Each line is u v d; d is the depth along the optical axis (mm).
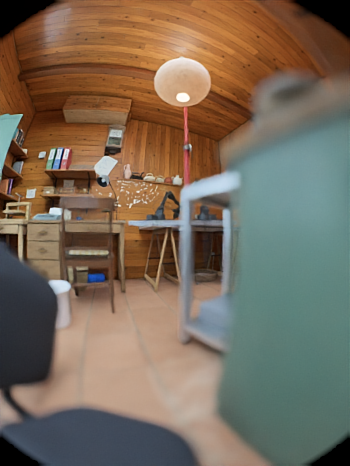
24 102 999
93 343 678
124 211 2144
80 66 901
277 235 226
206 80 935
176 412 313
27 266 370
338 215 130
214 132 2718
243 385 237
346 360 79
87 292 1476
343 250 124
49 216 1373
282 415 120
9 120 730
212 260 2726
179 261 2475
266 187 242
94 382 406
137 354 647
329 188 139
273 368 188
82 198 983
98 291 1550
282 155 203
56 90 1192
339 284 124
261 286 251
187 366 571
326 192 144
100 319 965
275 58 775
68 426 122
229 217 983
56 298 480
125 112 1778
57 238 1299
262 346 225
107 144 1907
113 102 1680
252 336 252
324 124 120
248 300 276
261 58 854
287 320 191
